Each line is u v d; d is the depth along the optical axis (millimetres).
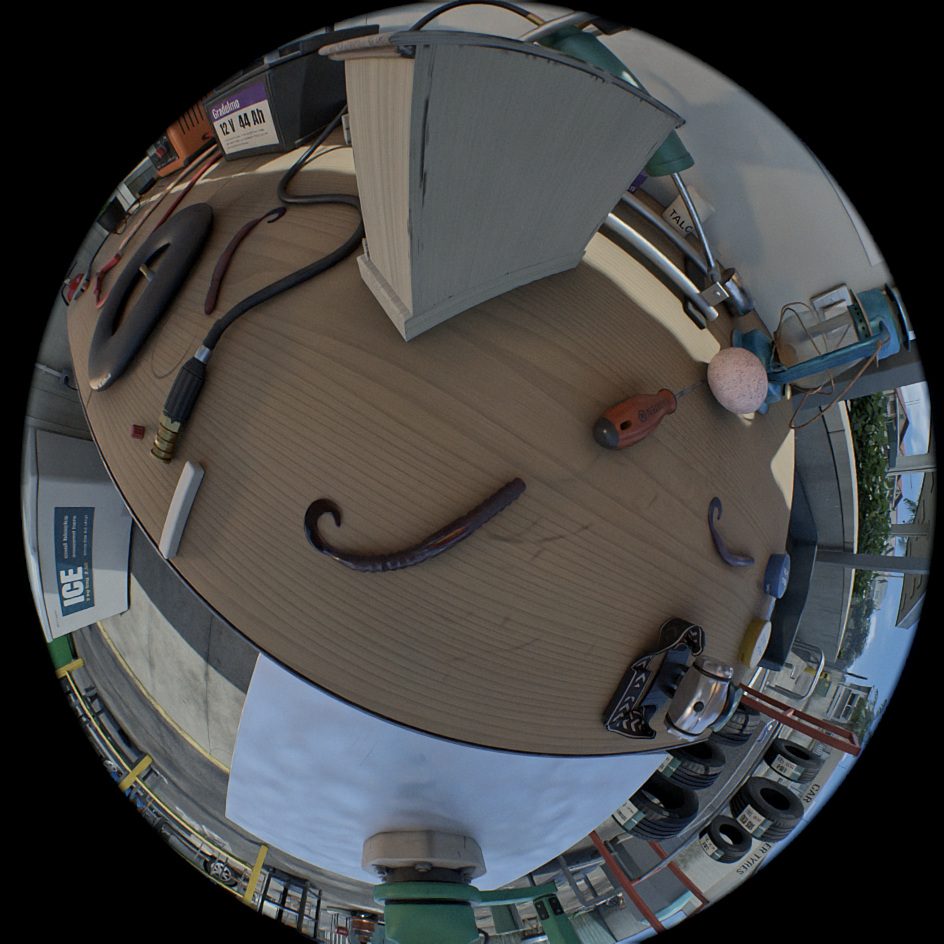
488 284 134
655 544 167
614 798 216
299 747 154
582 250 143
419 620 137
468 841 166
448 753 182
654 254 166
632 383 169
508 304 154
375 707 129
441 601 140
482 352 149
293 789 143
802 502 452
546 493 153
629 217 189
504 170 58
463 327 148
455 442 145
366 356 137
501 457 149
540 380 155
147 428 100
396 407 140
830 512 385
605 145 50
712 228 187
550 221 99
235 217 112
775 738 378
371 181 60
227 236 112
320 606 128
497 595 145
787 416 243
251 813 113
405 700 133
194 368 99
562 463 155
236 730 748
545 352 157
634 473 165
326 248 133
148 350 97
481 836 179
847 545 351
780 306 193
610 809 215
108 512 456
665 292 186
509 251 112
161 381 104
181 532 107
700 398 185
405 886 80
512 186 67
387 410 139
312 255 131
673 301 188
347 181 135
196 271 107
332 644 127
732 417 196
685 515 174
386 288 121
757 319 243
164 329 101
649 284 182
